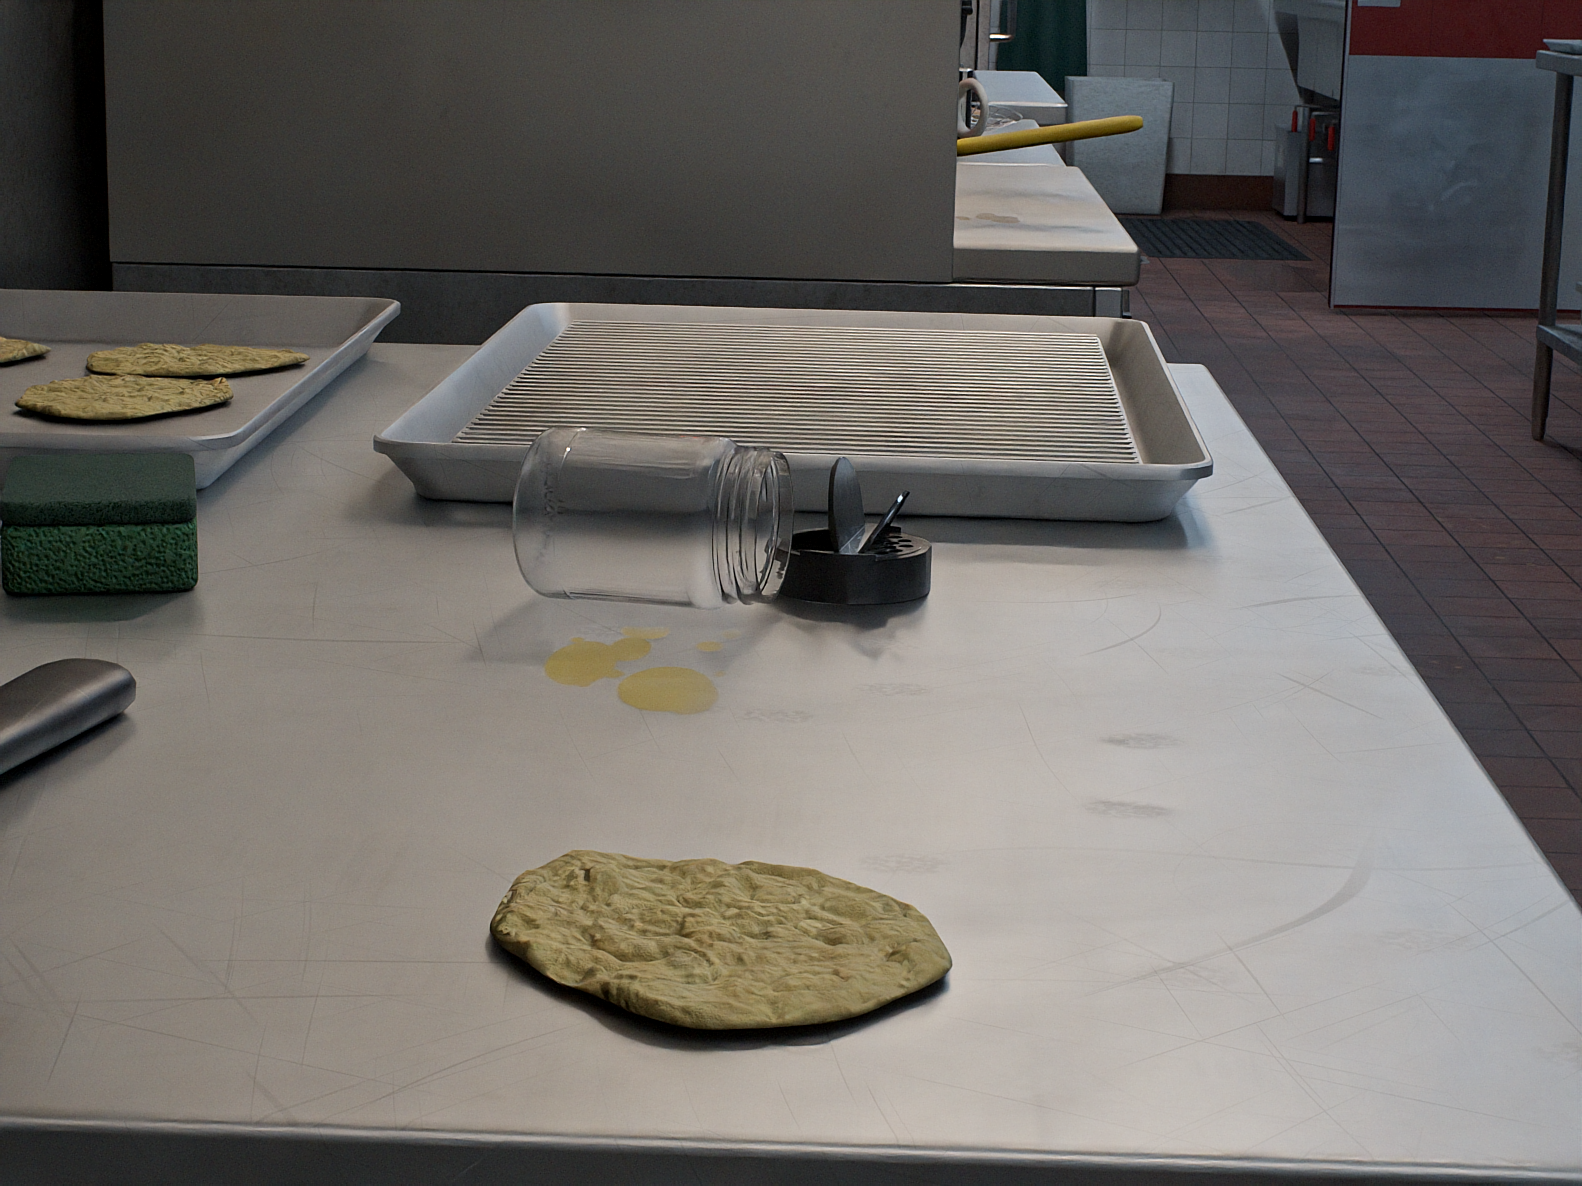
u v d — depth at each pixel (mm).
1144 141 12417
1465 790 798
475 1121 562
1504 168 9174
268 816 752
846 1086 583
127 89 2208
